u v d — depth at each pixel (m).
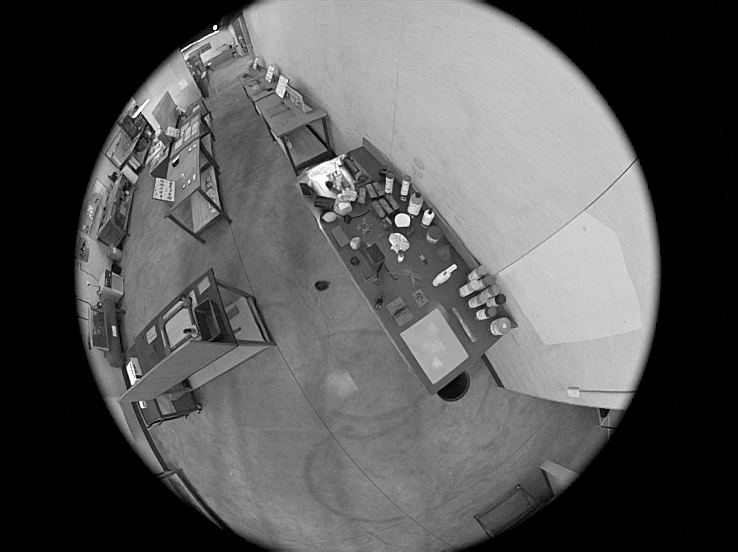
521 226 0.885
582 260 0.602
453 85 0.702
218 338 1.288
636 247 0.300
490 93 0.580
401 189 1.548
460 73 0.616
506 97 0.531
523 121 0.545
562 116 0.374
